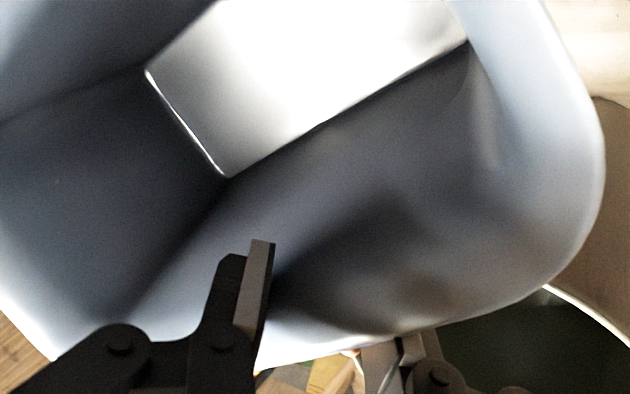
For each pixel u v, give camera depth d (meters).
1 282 0.168
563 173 0.076
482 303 0.091
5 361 2.118
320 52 0.217
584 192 0.073
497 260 0.090
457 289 0.094
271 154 0.253
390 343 0.104
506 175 0.094
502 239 0.090
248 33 0.223
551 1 0.382
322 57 0.218
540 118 0.075
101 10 0.139
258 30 0.221
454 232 0.100
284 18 0.214
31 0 0.108
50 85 0.172
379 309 0.105
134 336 0.082
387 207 0.124
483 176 0.104
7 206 0.175
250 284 0.107
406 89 0.191
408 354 0.098
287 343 0.120
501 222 0.092
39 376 0.068
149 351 0.080
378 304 0.105
